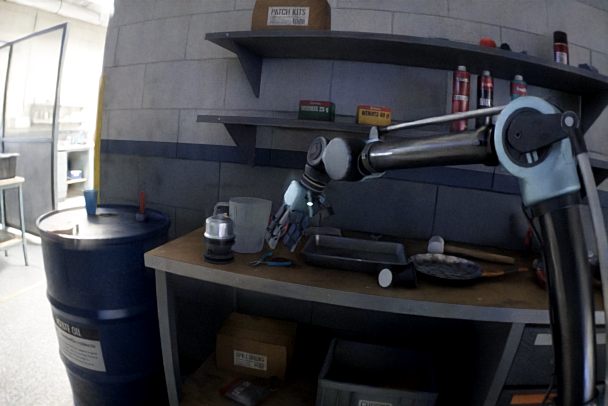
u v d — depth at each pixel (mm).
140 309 1214
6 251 2724
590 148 1199
